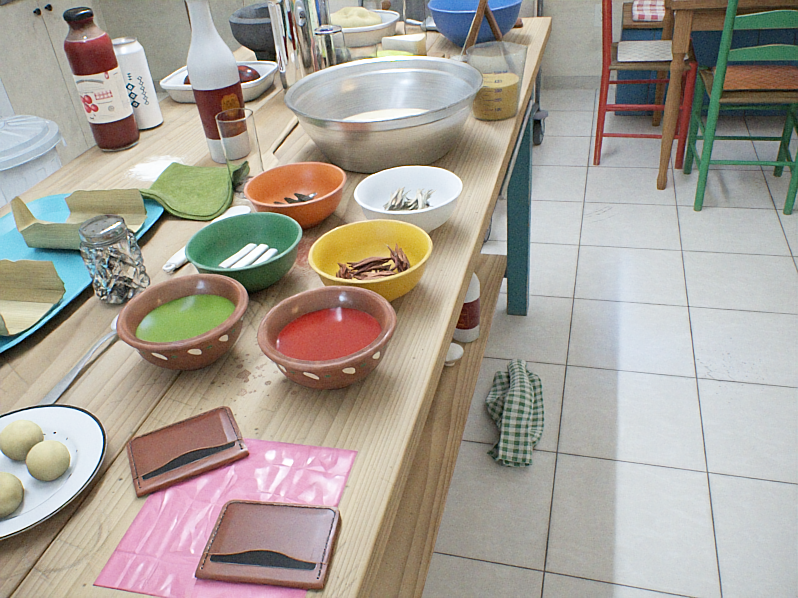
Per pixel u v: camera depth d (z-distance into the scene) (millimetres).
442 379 1782
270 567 550
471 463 1808
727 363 2028
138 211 1070
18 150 2432
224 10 4339
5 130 2495
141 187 1202
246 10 1709
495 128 1272
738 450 1763
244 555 560
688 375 2002
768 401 1891
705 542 1559
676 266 2458
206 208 1088
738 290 2310
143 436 683
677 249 2547
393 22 1801
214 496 624
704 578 1489
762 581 1472
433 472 1535
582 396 1971
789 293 2272
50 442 651
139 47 1367
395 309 835
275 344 724
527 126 1942
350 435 671
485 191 1068
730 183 2924
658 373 2020
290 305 752
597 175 3099
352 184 1133
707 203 2804
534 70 1535
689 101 2905
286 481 631
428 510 1453
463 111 1114
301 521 581
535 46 1672
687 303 2278
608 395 1965
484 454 1829
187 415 716
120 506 626
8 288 936
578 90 4012
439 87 1277
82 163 1321
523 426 1791
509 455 1771
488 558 1576
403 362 753
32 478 658
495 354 2156
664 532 1589
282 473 639
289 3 1385
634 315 2252
